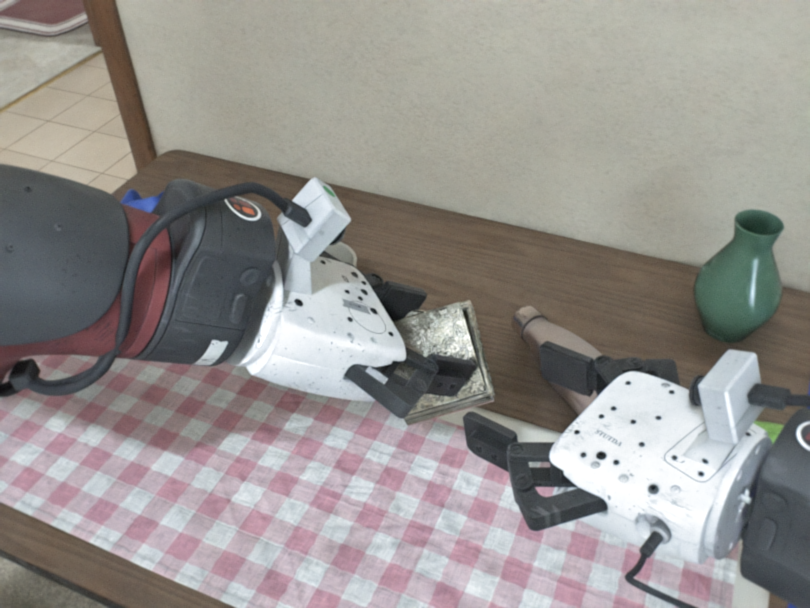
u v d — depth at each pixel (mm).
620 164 1136
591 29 1034
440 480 889
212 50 1314
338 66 1231
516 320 1023
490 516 853
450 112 1199
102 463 921
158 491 889
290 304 477
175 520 860
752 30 955
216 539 841
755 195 1081
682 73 1020
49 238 376
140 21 1339
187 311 427
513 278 1153
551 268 1167
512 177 1225
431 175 1287
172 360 451
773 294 976
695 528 426
